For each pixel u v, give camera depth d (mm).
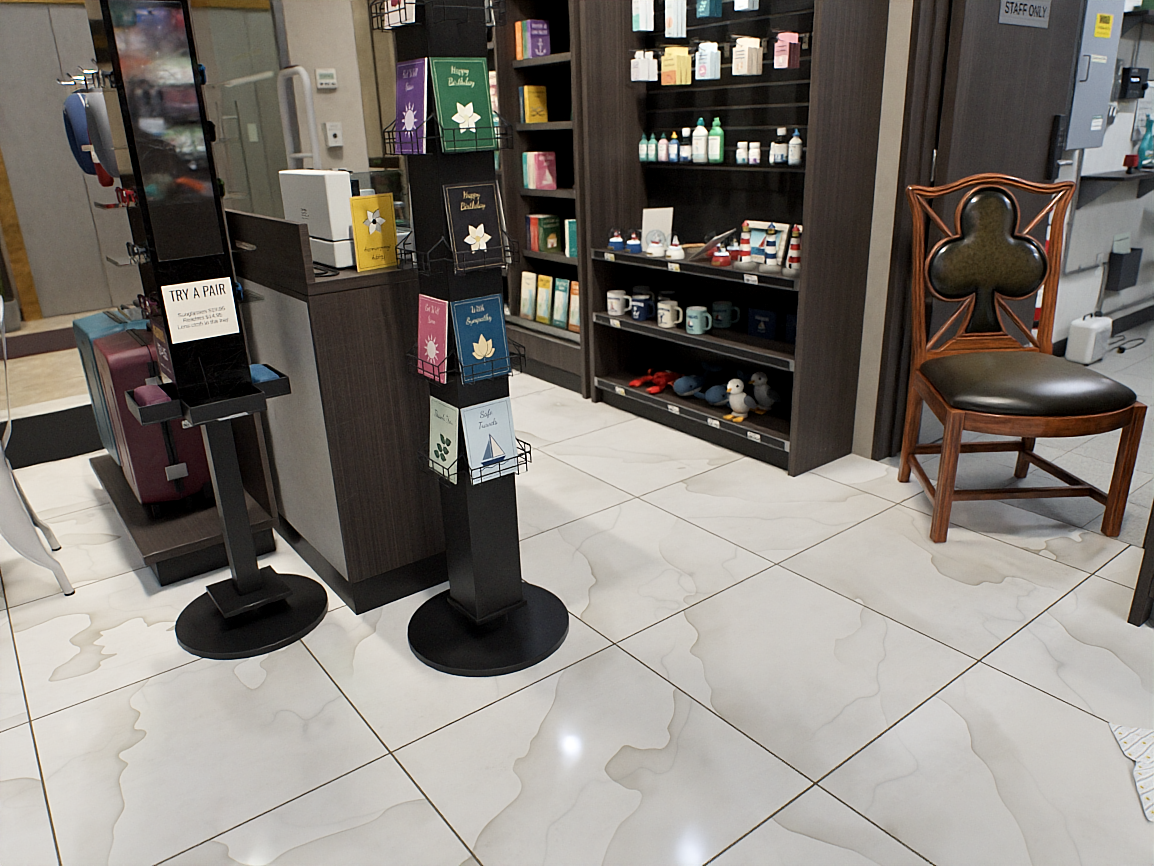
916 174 2764
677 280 3697
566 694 1906
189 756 1753
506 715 1845
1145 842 1445
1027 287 2683
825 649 2026
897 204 2778
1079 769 1617
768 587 2304
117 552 2640
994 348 2729
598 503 2852
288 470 2432
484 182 1741
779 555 2468
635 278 3802
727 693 1886
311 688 1958
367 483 2160
